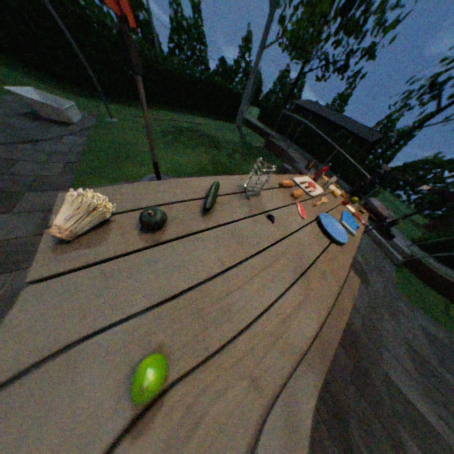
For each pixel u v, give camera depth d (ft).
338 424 2.034
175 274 0.876
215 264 1.021
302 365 1.426
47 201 2.782
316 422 1.950
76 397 0.430
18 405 0.410
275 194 2.080
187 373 0.595
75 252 0.716
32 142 3.794
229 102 16.184
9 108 4.484
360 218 2.855
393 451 2.135
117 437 0.442
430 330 4.462
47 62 7.840
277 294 1.024
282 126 17.688
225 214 1.408
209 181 1.700
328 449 1.848
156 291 0.771
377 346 3.252
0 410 0.405
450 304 6.376
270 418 1.051
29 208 2.553
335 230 1.969
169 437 0.437
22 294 0.535
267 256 1.238
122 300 0.674
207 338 0.702
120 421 0.427
